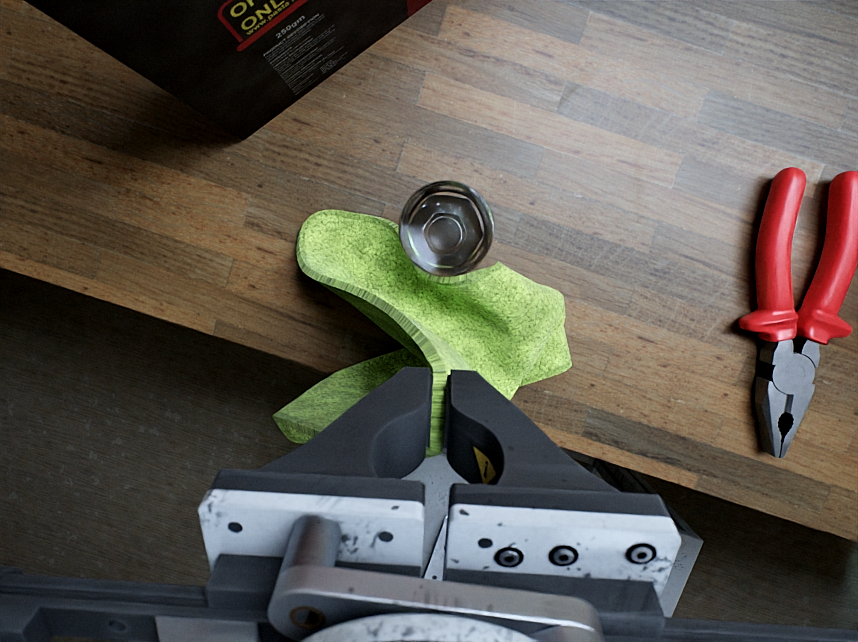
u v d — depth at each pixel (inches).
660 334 14.23
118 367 47.58
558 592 4.11
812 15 13.24
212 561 4.37
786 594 48.36
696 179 13.75
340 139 13.87
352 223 13.92
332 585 3.47
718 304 14.10
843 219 13.00
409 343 12.60
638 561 4.10
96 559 49.71
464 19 13.46
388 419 5.80
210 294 14.42
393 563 4.28
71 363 47.65
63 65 13.84
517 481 4.96
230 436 48.03
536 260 14.09
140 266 14.38
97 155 14.08
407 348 13.12
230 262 14.30
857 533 14.70
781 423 14.18
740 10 13.27
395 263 14.01
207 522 4.17
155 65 9.07
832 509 14.64
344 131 13.84
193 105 10.92
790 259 13.14
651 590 4.15
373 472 5.00
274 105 13.20
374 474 4.97
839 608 48.38
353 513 4.05
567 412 14.53
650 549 4.06
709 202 13.81
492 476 5.76
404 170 13.92
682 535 28.65
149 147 14.02
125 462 48.56
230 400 47.65
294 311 14.41
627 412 14.49
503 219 13.99
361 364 14.25
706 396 14.38
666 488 47.54
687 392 14.38
